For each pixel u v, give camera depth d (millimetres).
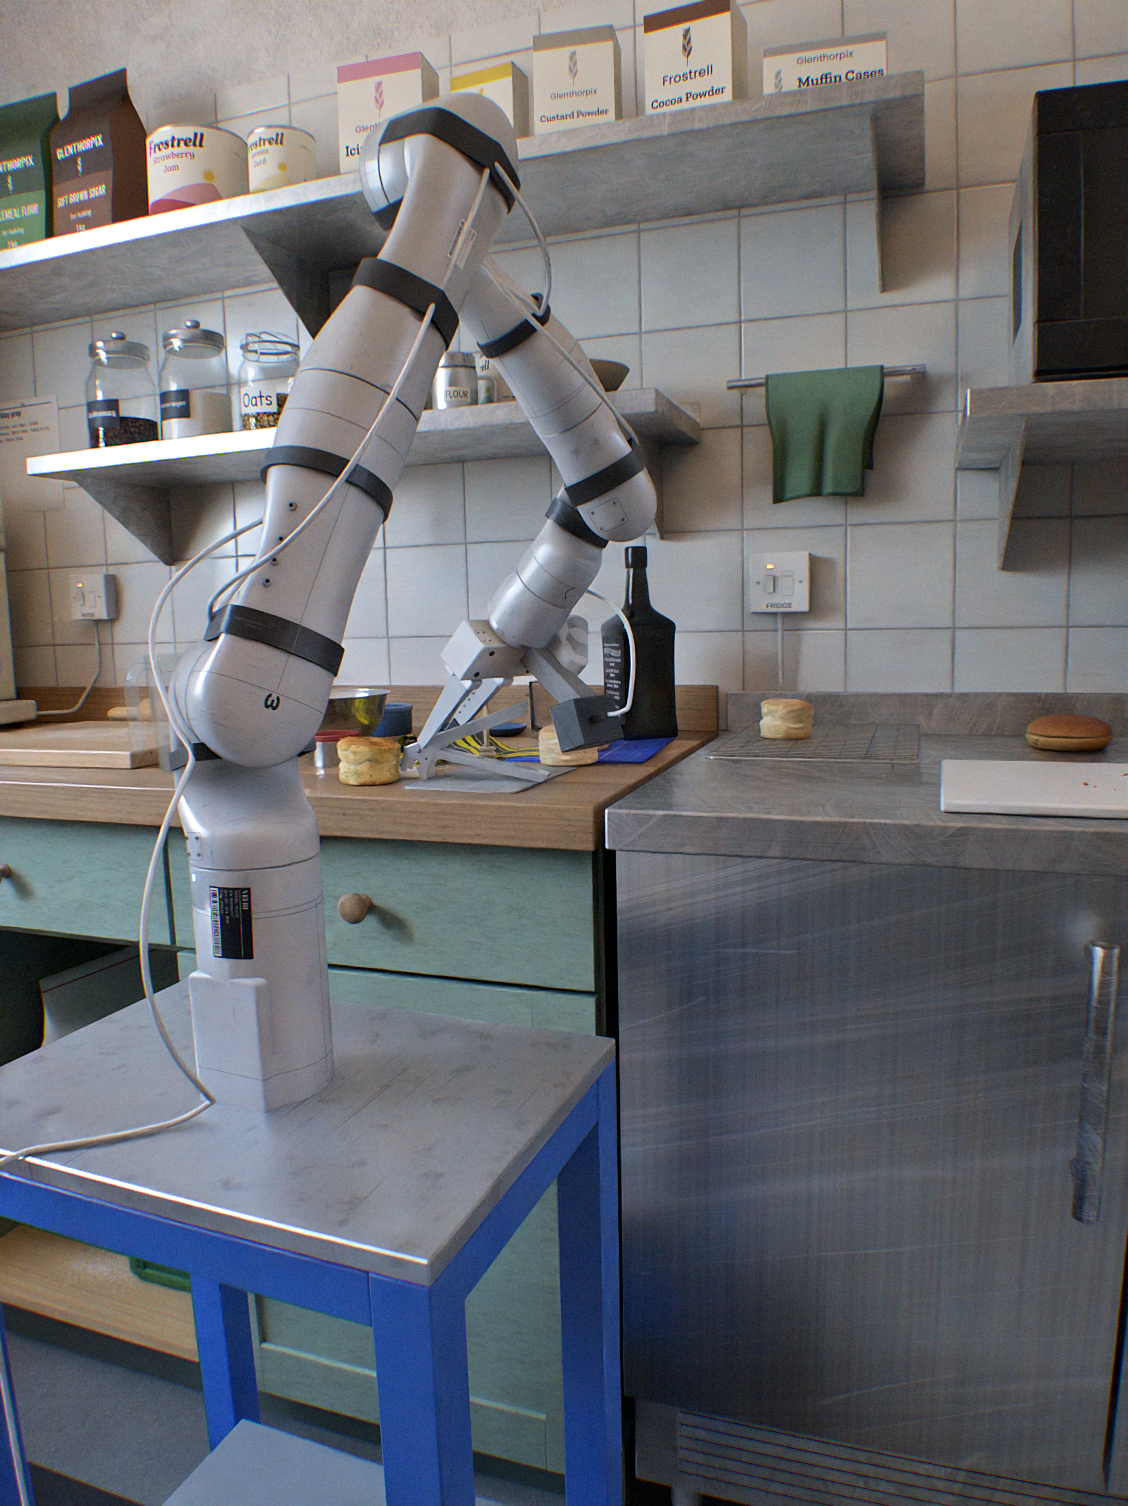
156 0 1729
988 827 851
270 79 1670
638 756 1282
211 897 694
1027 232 1059
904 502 1436
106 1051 809
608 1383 829
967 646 1434
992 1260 919
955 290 1375
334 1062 784
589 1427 834
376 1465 896
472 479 1648
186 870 1197
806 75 1221
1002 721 1419
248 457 1530
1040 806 870
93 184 1610
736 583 1531
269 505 679
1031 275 1024
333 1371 1232
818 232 1423
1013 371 1243
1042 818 864
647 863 978
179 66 1731
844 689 1499
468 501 1656
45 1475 1255
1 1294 1456
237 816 701
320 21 1633
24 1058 796
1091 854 826
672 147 1248
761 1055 966
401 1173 622
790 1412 1007
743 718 1541
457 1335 567
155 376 1824
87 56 1791
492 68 1386
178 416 1593
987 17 1311
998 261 1352
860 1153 947
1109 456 1287
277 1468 893
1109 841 820
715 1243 1009
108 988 1617
